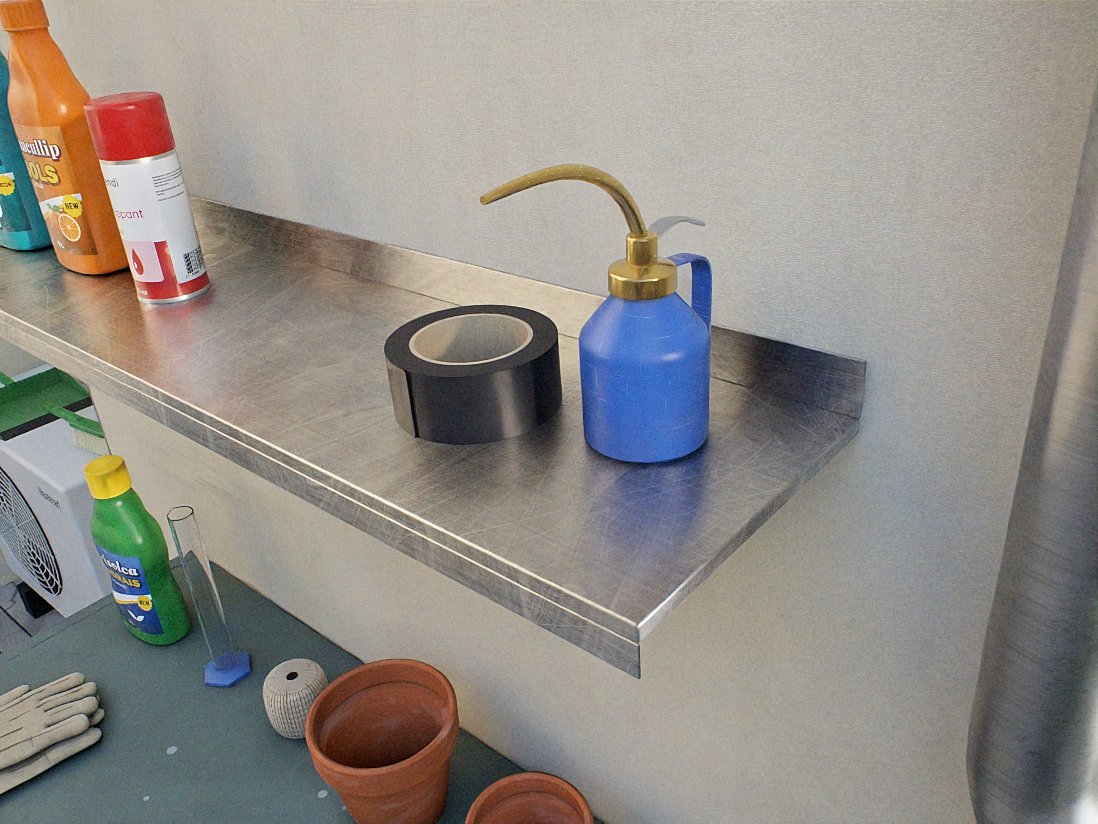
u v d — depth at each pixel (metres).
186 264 0.854
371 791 0.909
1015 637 0.491
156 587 1.247
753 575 0.713
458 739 1.106
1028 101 0.462
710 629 0.769
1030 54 0.453
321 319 0.799
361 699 1.027
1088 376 0.413
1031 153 0.470
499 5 0.653
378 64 0.757
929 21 0.477
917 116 0.499
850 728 0.710
